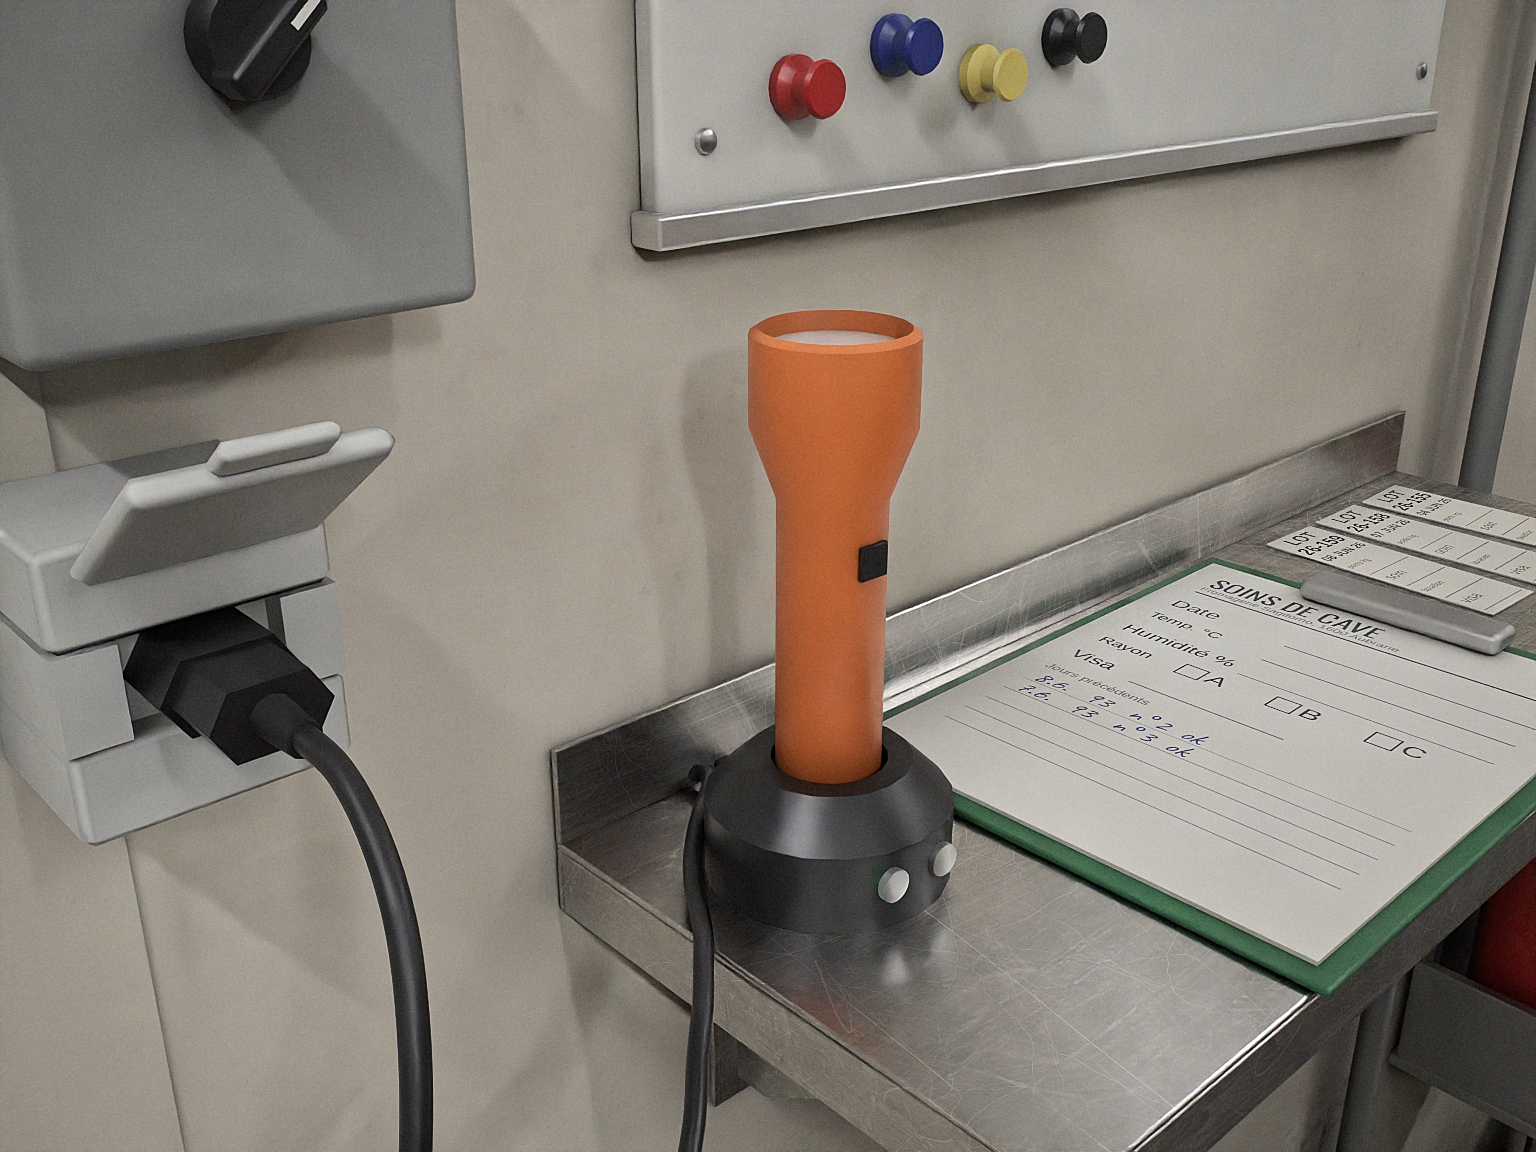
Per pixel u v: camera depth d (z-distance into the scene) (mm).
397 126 378
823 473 469
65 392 399
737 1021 502
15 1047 440
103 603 359
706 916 505
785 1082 651
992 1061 452
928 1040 461
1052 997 480
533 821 556
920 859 512
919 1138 445
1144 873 535
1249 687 672
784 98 517
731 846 516
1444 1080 1285
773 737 546
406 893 318
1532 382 1107
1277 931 504
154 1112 478
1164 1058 453
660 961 529
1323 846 552
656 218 498
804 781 517
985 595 703
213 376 426
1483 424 996
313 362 445
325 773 332
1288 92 746
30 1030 442
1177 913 516
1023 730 635
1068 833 560
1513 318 967
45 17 317
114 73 329
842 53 537
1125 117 661
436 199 391
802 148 537
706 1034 471
